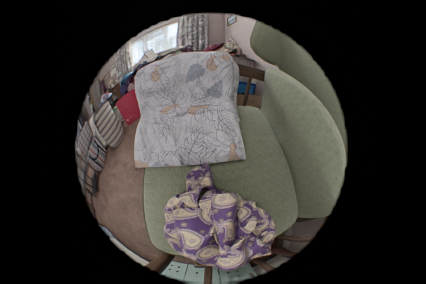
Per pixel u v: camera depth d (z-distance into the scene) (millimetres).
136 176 612
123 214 373
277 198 178
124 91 732
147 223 141
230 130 233
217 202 111
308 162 130
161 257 67
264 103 330
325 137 68
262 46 126
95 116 257
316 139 99
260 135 290
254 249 59
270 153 256
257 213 114
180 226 95
